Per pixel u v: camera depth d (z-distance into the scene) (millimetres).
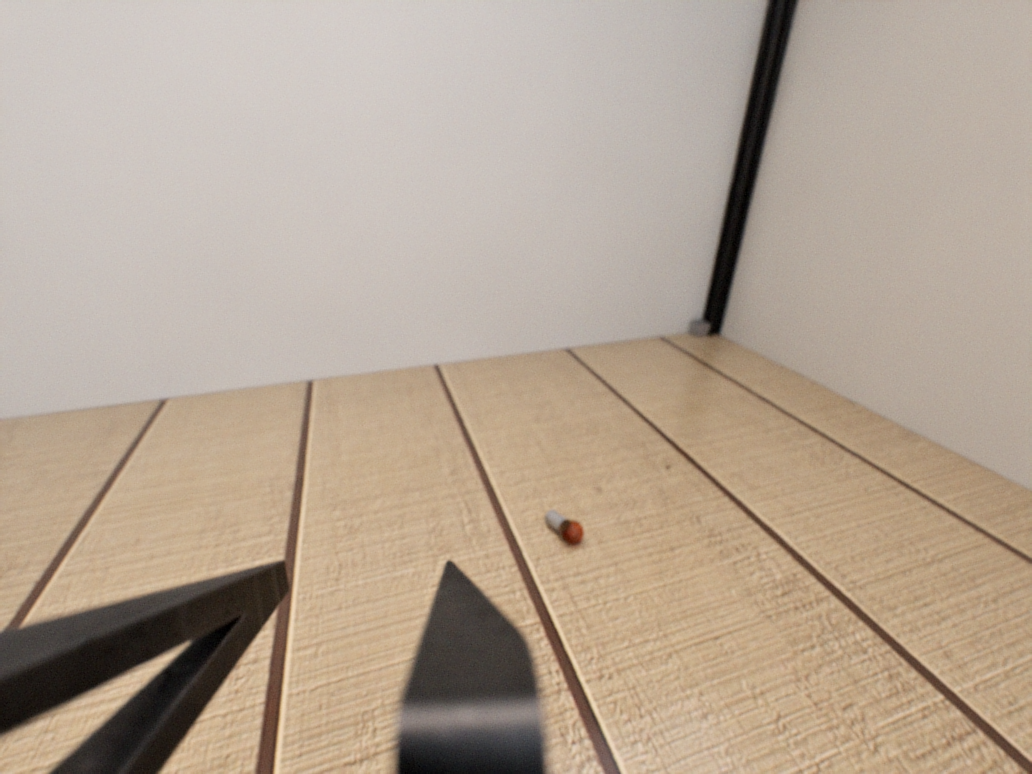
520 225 757
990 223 528
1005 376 535
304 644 363
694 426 646
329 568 428
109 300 630
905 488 531
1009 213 511
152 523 478
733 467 564
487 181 710
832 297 718
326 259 690
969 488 531
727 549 450
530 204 746
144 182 585
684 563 435
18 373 636
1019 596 404
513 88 664
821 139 698
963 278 559
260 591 126
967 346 565
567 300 846
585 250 812
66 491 521
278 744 303
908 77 582
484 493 521
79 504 503
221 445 601
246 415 668
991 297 537
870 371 680
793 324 791
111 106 544
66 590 406
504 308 814
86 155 557
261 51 563
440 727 59
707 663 351
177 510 495
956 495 521
